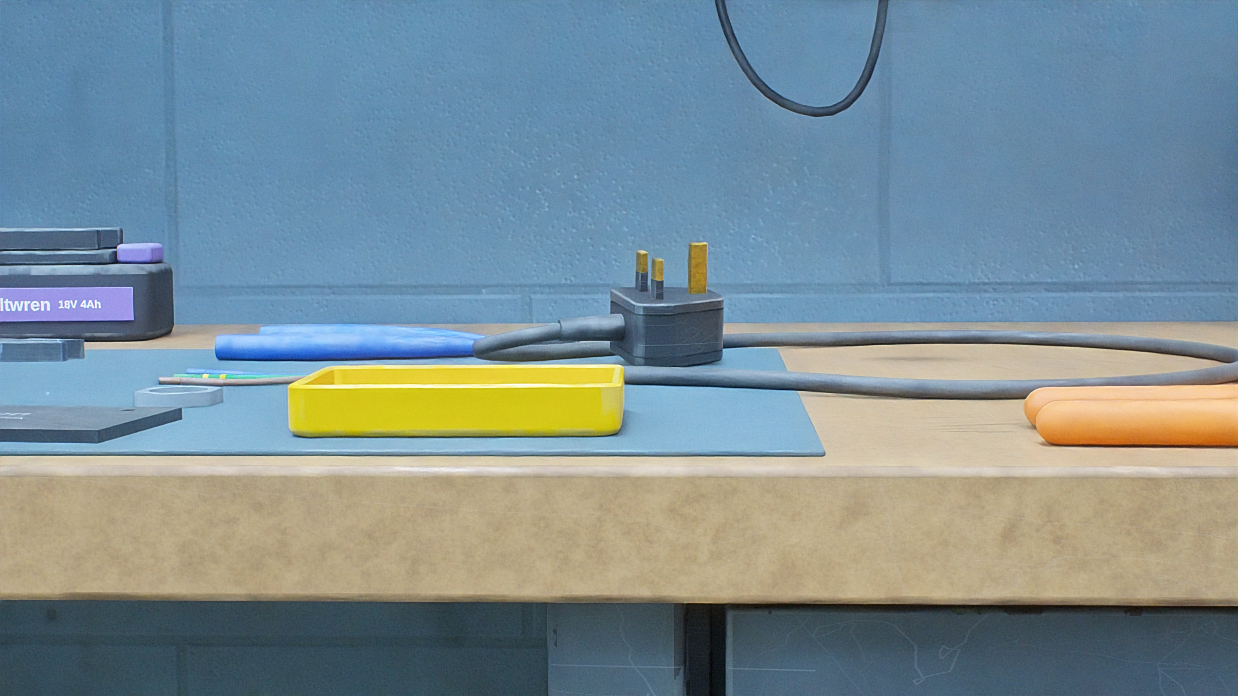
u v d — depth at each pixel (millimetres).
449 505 486
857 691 515
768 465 484
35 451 511
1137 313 1107
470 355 830
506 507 485
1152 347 855
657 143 1114
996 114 1102
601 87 1113
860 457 498
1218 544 476
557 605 517
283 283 1133
